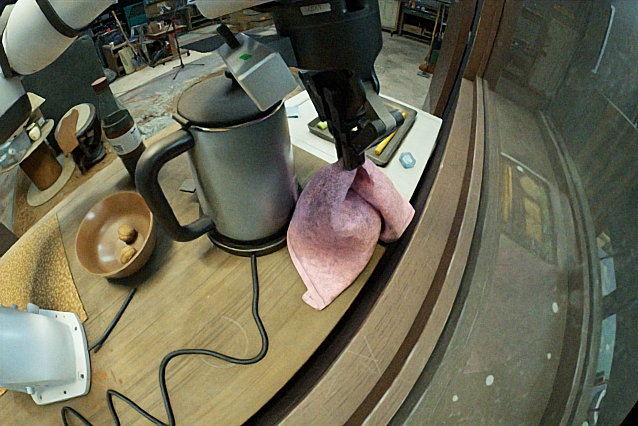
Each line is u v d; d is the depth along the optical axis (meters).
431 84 2.106
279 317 0.267
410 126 0.668
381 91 2.643
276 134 0.237
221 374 0.209
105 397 0.150
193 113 0.207
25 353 0.104
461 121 0.356
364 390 0.113
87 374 0.162
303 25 0.119
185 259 0.325
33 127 1.313
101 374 0.174
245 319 0.265
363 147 0.173
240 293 0.291
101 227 0.323
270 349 0.236
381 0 4.884
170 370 0.204
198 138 0.214
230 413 0.171
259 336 0.249
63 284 0.260
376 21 0.121
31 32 0.122
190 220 0.377
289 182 0.297
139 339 0.228
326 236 0.263
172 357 0.218
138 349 0.217
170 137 0.204
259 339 0.246
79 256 0.249
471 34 1.080
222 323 0.259
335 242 0.266
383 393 0.094
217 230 0.320
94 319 0.234
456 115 0.370
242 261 0.326
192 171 0.265
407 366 0.103
